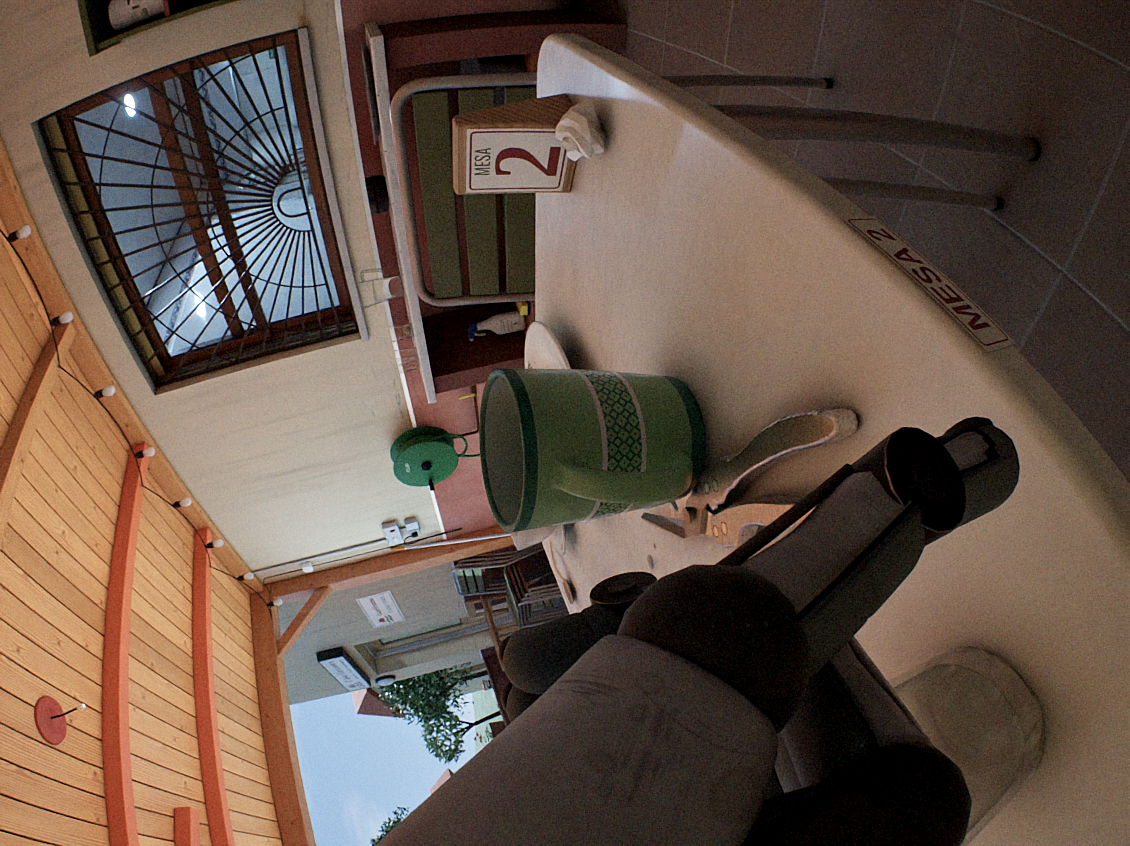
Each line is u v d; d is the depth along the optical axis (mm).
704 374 306
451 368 2469
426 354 2284
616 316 407
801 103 1028
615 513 318
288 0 1453
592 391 295
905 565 64
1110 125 446
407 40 1394
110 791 1364
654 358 364
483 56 1515
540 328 536
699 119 244
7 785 888
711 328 287
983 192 704
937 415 160
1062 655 120
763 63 1085
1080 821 105
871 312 178
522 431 269
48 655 1362
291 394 2749
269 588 3796
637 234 338
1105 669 104
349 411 2981
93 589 1804
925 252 866
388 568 3987
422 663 5776
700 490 324
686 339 316
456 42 1451
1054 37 463
